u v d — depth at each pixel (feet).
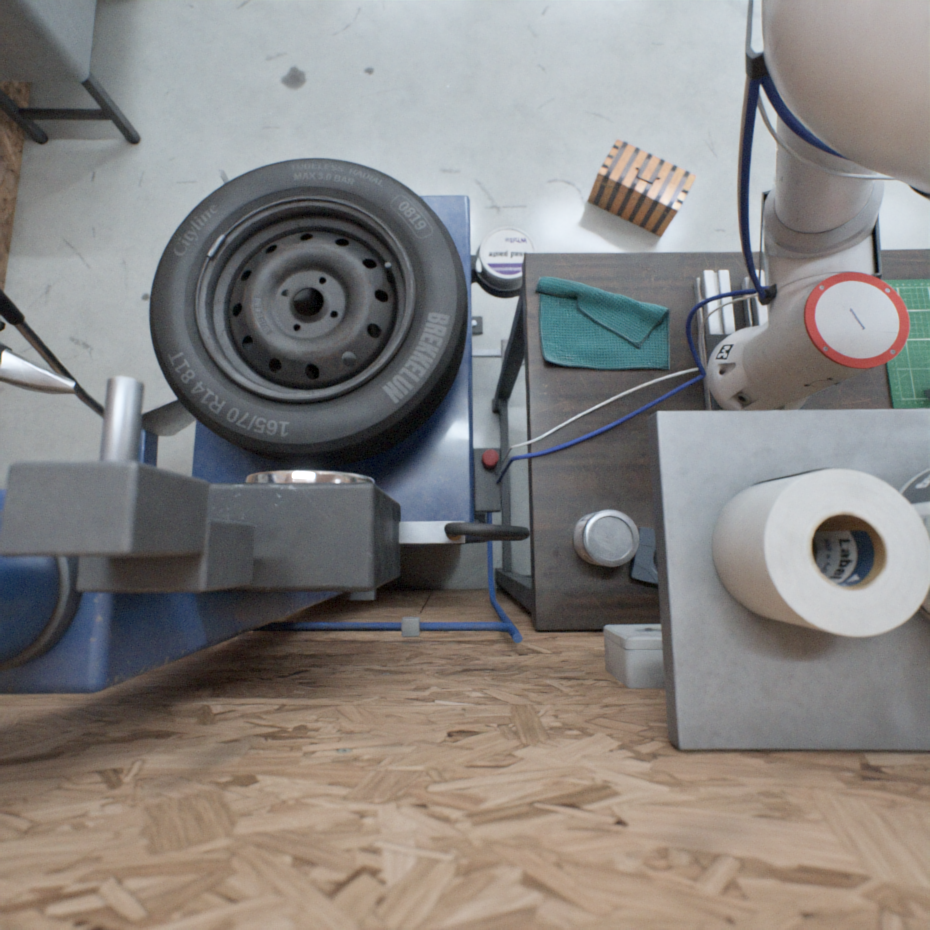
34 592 0.919
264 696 1.530
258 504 1.377
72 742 1.173
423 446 3.736
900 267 2.949
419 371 2.985
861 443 1.190
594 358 2.863
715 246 6.108
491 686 1.635
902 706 1.095
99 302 6.060
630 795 0.909
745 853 0.739
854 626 0.929
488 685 1.648
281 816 0.844
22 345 5.980
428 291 3.075
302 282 3.224
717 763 1.040
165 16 6.710
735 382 2.517
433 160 6.331
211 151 6.380
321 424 2.935
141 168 6.349
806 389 2.253
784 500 0.968
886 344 1.989
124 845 0.768
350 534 1.361
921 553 0.949
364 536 1.360
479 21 6.659
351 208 3.192
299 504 1.376
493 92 6.483
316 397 2.968
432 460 3.719
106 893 0.664
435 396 3.123
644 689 1.582
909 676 1.105
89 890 0.671
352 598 3.484
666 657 1.152
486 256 4.052
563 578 2.679
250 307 3.132
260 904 0.638
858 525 0.988
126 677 1.079
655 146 6.336
